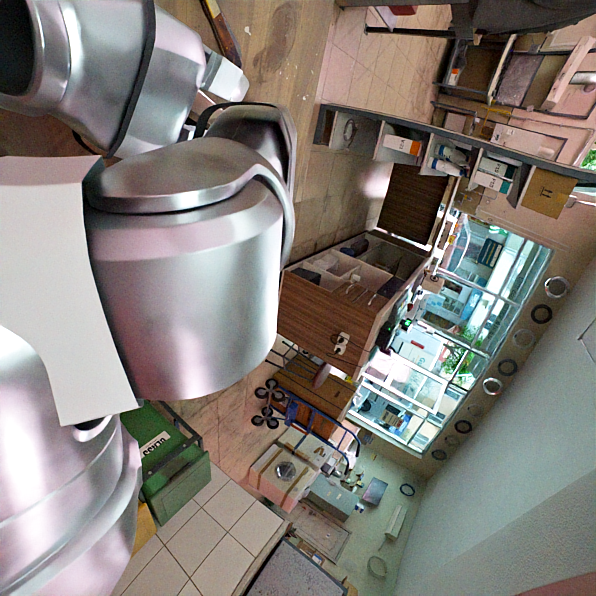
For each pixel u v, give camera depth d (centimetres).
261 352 7.6
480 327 547.6
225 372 6.6
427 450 702.2
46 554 6.8
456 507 445.8
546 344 434.8
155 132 15.8
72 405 5.2
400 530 596.5
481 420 583.1
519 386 469.2
